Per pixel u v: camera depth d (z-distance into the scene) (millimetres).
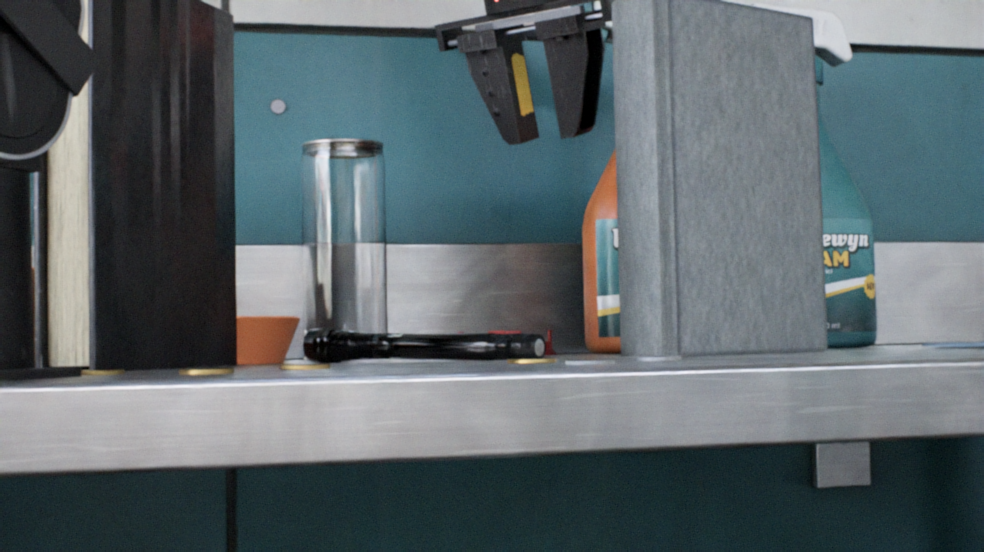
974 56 1219
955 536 1188
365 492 1070
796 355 768
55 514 1015
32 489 1012
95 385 510
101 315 691
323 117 1077
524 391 547
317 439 527
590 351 1018
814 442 578
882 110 1193
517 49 980
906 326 1170
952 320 1181
